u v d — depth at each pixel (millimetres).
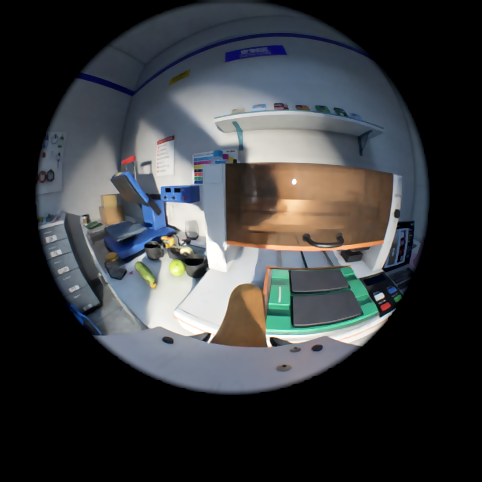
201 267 388
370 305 64
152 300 246
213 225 307
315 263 306
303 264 316
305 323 103
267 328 114
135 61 694
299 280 209
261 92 555
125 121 1036
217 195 293
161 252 458
